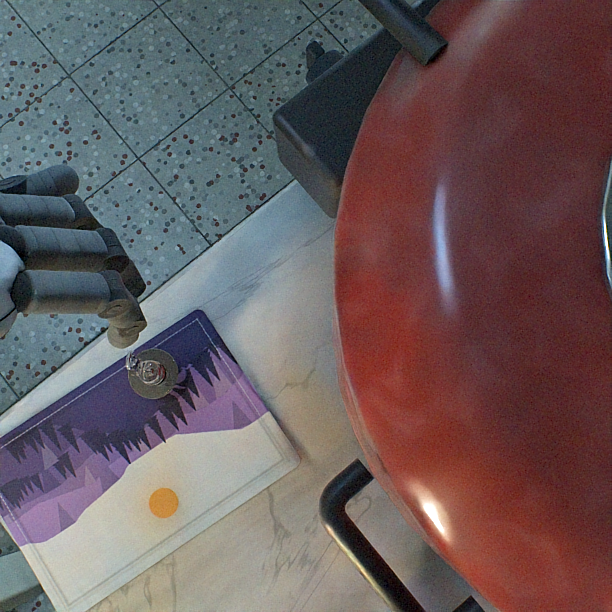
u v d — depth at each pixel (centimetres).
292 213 57.7
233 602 53.2
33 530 54.1
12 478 54.7
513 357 32.8
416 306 34.2
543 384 32.5
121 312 35.0
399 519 53.9
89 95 140.9
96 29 143.0
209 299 56.7
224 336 56.2
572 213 33.2
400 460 35.3
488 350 32.9
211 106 140.1
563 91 34.5
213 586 53.4
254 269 57.0
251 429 54.9
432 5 49.4
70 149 139.2
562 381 32.4
